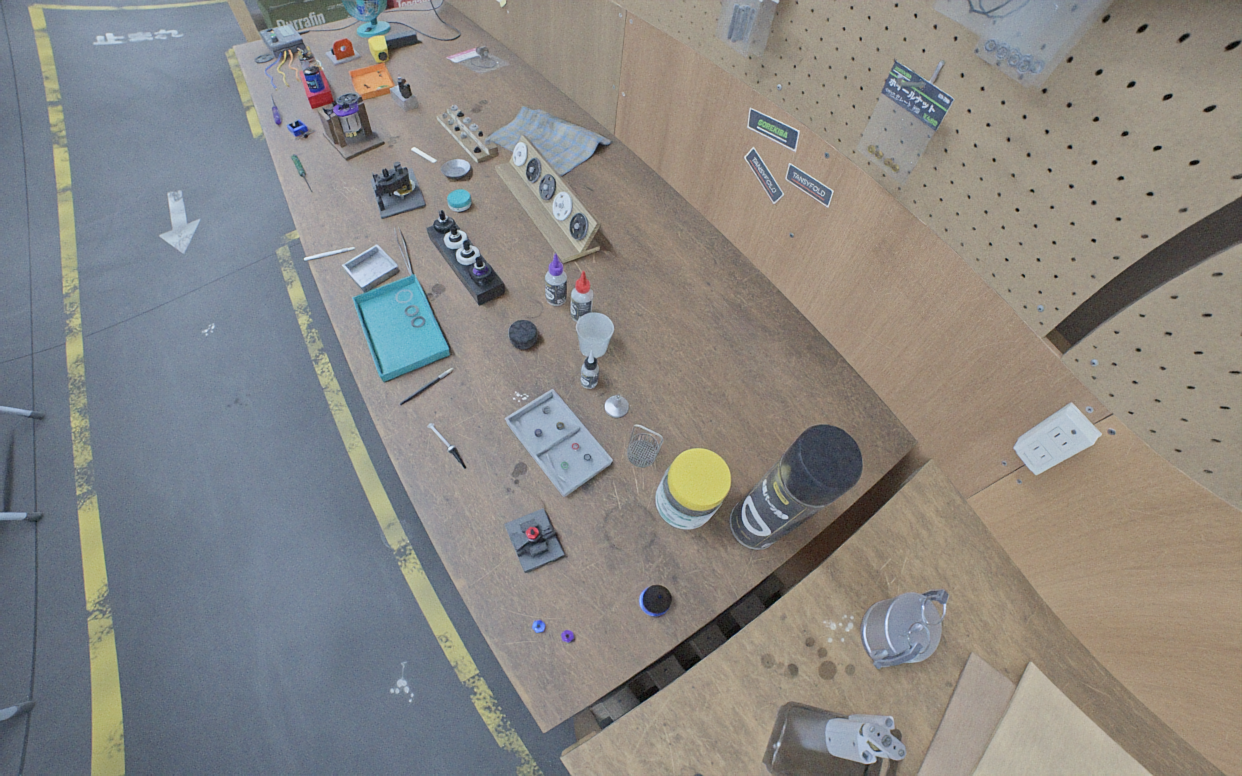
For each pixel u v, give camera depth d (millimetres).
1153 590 444
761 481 512
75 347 1443
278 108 972
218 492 1263
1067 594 529
